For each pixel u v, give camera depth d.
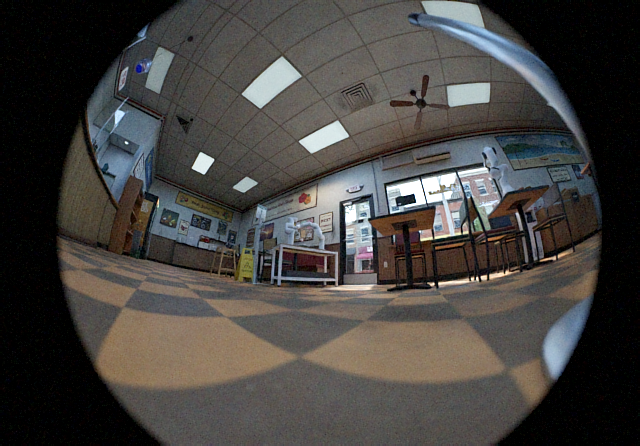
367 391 0.117
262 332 0.304
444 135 2.967
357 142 3.658
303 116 2.923
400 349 0.219
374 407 0.088
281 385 0.125
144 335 0.101
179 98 1.690
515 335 0.103
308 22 1.005
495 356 0.091
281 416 0.073
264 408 0.080
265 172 4.805
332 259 3.866
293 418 0.073
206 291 0.735
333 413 0.084
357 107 2.703
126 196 1.413
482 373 0.077
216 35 0.799
